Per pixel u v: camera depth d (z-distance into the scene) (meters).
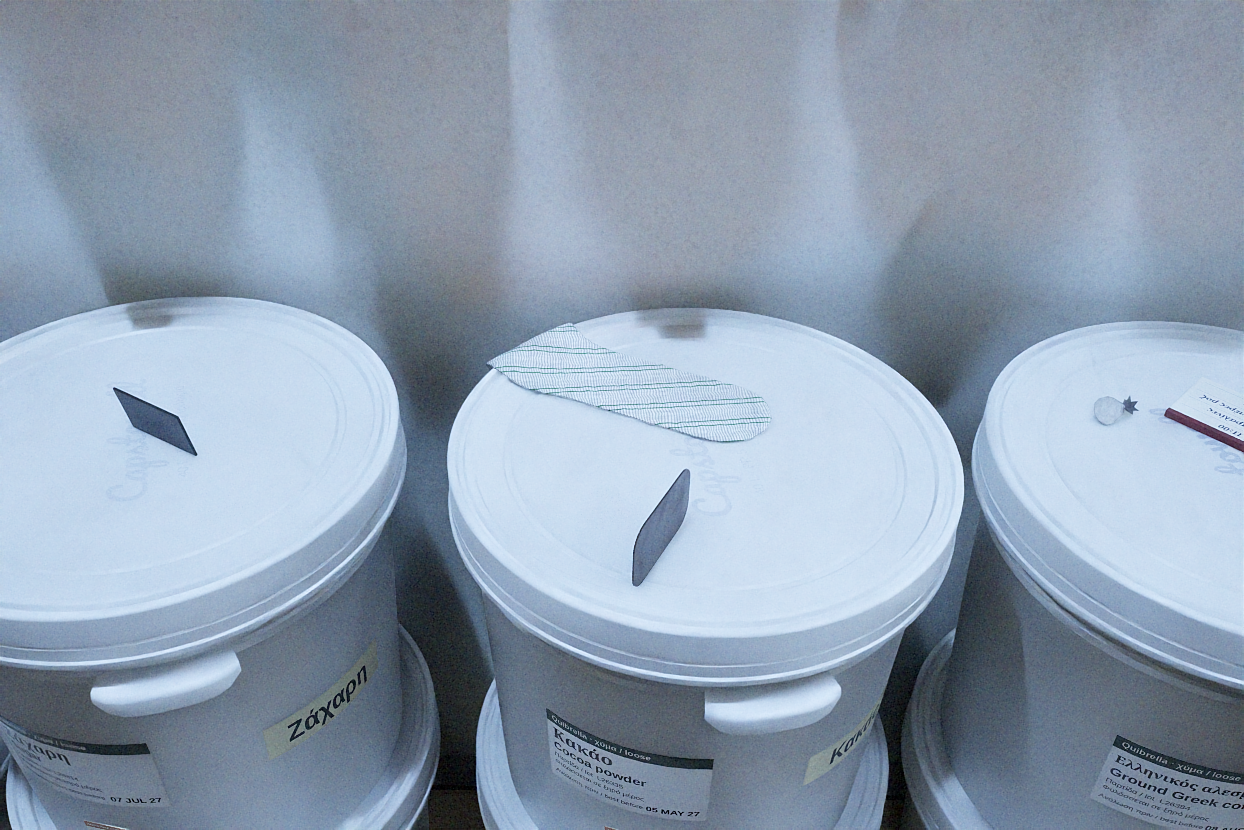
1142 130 1.031
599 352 1.064
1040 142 1.039
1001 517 0.941
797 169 1.058
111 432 0.964
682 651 0.802
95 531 0.870
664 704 0.866
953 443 0.963
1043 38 0.982
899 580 0.836
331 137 1.046
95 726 0.892
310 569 0.870
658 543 0.845
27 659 0.817
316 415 0.988
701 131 1.038
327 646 0.958
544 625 0.843
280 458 0.942
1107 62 0.994
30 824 1.093
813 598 0.829
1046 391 1.036
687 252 1.112
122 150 1.056
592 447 0.961
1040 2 0.964
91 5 0.977
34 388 1.011
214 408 0.993
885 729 1.545
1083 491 0.928
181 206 1.090
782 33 0.983
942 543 0.867
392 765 1.161
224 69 1.009
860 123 1.031
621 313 1.112
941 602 1.397
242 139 1.048
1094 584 0.859
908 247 1.106
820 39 0.986
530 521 0.891
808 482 0.930
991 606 1.019
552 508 0.900
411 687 1.239
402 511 1.320
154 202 1.088
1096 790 0.981
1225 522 0.902
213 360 1.049
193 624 0.824
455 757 1.581
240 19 0.982
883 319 1.155
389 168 1.063
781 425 0.989
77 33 0.991
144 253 1.121
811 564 0.857
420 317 1.161
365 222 1.097
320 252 1.118
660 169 1.060
